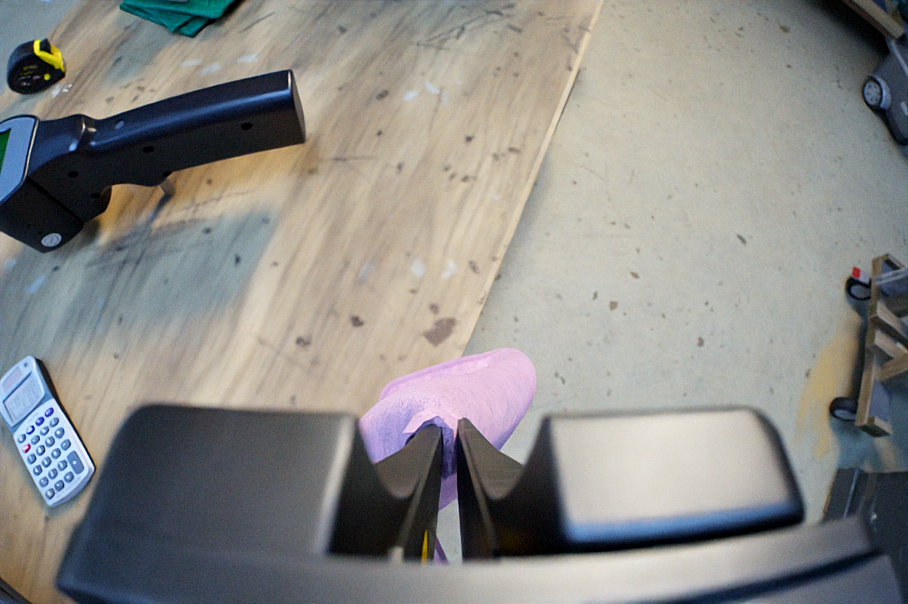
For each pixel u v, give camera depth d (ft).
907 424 3.644
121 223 1.302
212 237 1.303
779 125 4.291
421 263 1.310
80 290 1.254
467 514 0.336
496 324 3.664
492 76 1.456
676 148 4.099
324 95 1.415
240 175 1.346
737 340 3.730
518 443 3.489
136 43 1.459
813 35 4.787
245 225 1.314
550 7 1.549
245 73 1.429
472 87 1.442
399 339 1.266
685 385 3.629
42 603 1.044
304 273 1.291
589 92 4.176
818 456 3.543
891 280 3.083
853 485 3.137
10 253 1.268
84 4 1.520
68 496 1.105
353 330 1.265
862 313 3.871
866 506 2.906
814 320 3.815
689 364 3.667
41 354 1.207
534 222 3.852
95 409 1.185
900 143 4.501
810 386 3.677
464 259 1.318
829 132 4.358
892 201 4.238
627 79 4.247
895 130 4.289
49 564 1.076
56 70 1.366
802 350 3.745
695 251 3.879
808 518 3.420
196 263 1.285
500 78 1.456
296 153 1.367
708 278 3.833
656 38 4.421
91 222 1.300
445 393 0.512
